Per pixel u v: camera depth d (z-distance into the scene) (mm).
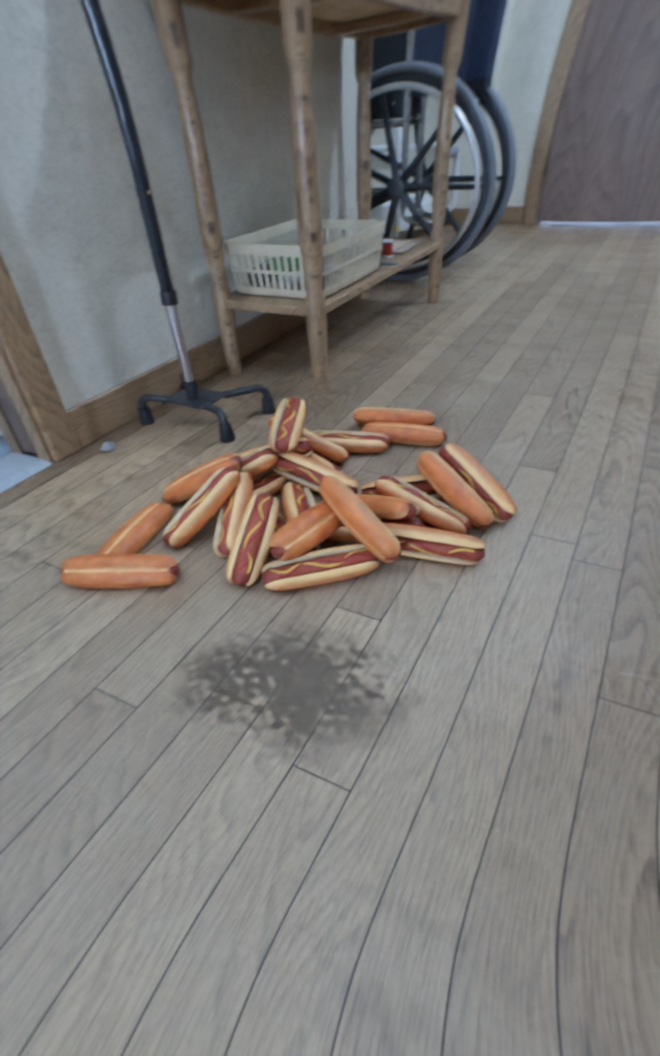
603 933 395
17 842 461
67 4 841
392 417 992
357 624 636
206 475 809
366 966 383
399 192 1727
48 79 823
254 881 427
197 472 821
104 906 420
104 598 696
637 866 424
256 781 493
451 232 2609
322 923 403
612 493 823
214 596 687
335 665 591
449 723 529
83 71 862
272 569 676
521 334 1408
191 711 555
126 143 785
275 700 558
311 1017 368
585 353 1280
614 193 2488
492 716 533
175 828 463
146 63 947
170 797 485
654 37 2244
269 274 1190
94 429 1038
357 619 643
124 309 1036
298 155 912
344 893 418
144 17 936
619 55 2286
